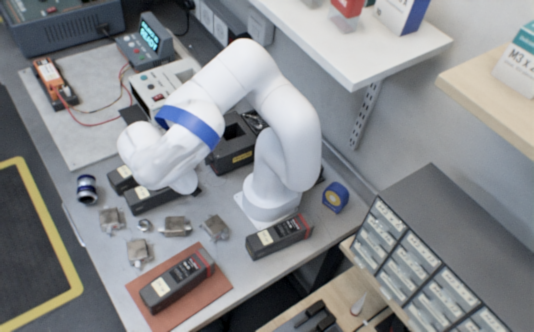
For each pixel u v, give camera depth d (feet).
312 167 2.765
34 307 5.948
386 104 3.289
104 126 4.165
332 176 4.101
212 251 3.503
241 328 6.048
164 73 4.267
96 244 3.446
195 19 5.351
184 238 3.551
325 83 3.808
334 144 4.083
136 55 4.636
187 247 3.475
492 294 2.128
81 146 3.989
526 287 2.169
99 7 4.728
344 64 2.262
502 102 1.831
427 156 3.163
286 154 2.573
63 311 5.963
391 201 2.419
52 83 4.250
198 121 2.164
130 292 3.204
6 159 7.432
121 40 4.767
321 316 3.673
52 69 4.371
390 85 3.174
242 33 4.401
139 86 4.119
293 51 4.009
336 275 5.198
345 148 3.963
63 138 4.027
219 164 3.825
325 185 4.027
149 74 4.237
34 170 7.347
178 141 2.154
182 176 2.496
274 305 6.295
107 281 3.269
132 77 4.185
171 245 3.501
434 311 2.444
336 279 3.951
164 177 2.221
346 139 3.893
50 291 6.104
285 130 2.408
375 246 2.665
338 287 3.905
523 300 2.124
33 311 5.915
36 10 4.582
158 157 2.158
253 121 4.034
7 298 5.983
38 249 6.464
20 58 4.702
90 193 3.534
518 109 1.812
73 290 6.144
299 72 4.069
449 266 2.203
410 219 2.356
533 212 2.636
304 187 2.956
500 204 2.811
